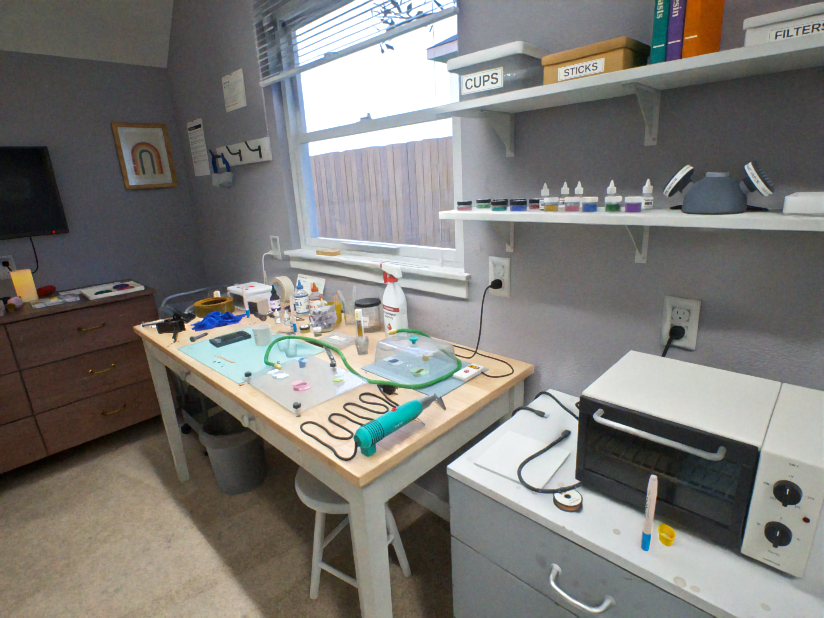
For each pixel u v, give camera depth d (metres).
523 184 1.151
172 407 1.933
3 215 2.087
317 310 1.588
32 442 1.978
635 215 0.805
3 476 2.127
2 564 1.604
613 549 0.699
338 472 0.866
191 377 1.532
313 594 1.403
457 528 0.953
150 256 2.636
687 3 0.687
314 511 1.797
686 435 0.673
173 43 2.402
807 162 0.762
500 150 1.174
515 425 1.063
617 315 1.061
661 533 0.704
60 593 1.475
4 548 1.679
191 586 1.481
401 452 0.892
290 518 1.766
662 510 0.728
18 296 2.103
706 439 0.654
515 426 1.058
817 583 0.618
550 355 1.218
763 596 0.606
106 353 2.138
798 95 0.749
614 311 1.064
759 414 0.689
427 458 1.018
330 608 1.379
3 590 1.494
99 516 1.829
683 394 0.763
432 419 0.997
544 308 1.196
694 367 0.861
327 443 0.927
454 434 1.082
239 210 2.318
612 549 0.699
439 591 1.416
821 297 0.791
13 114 2.105
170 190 2.658
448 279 1.395
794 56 0.638
